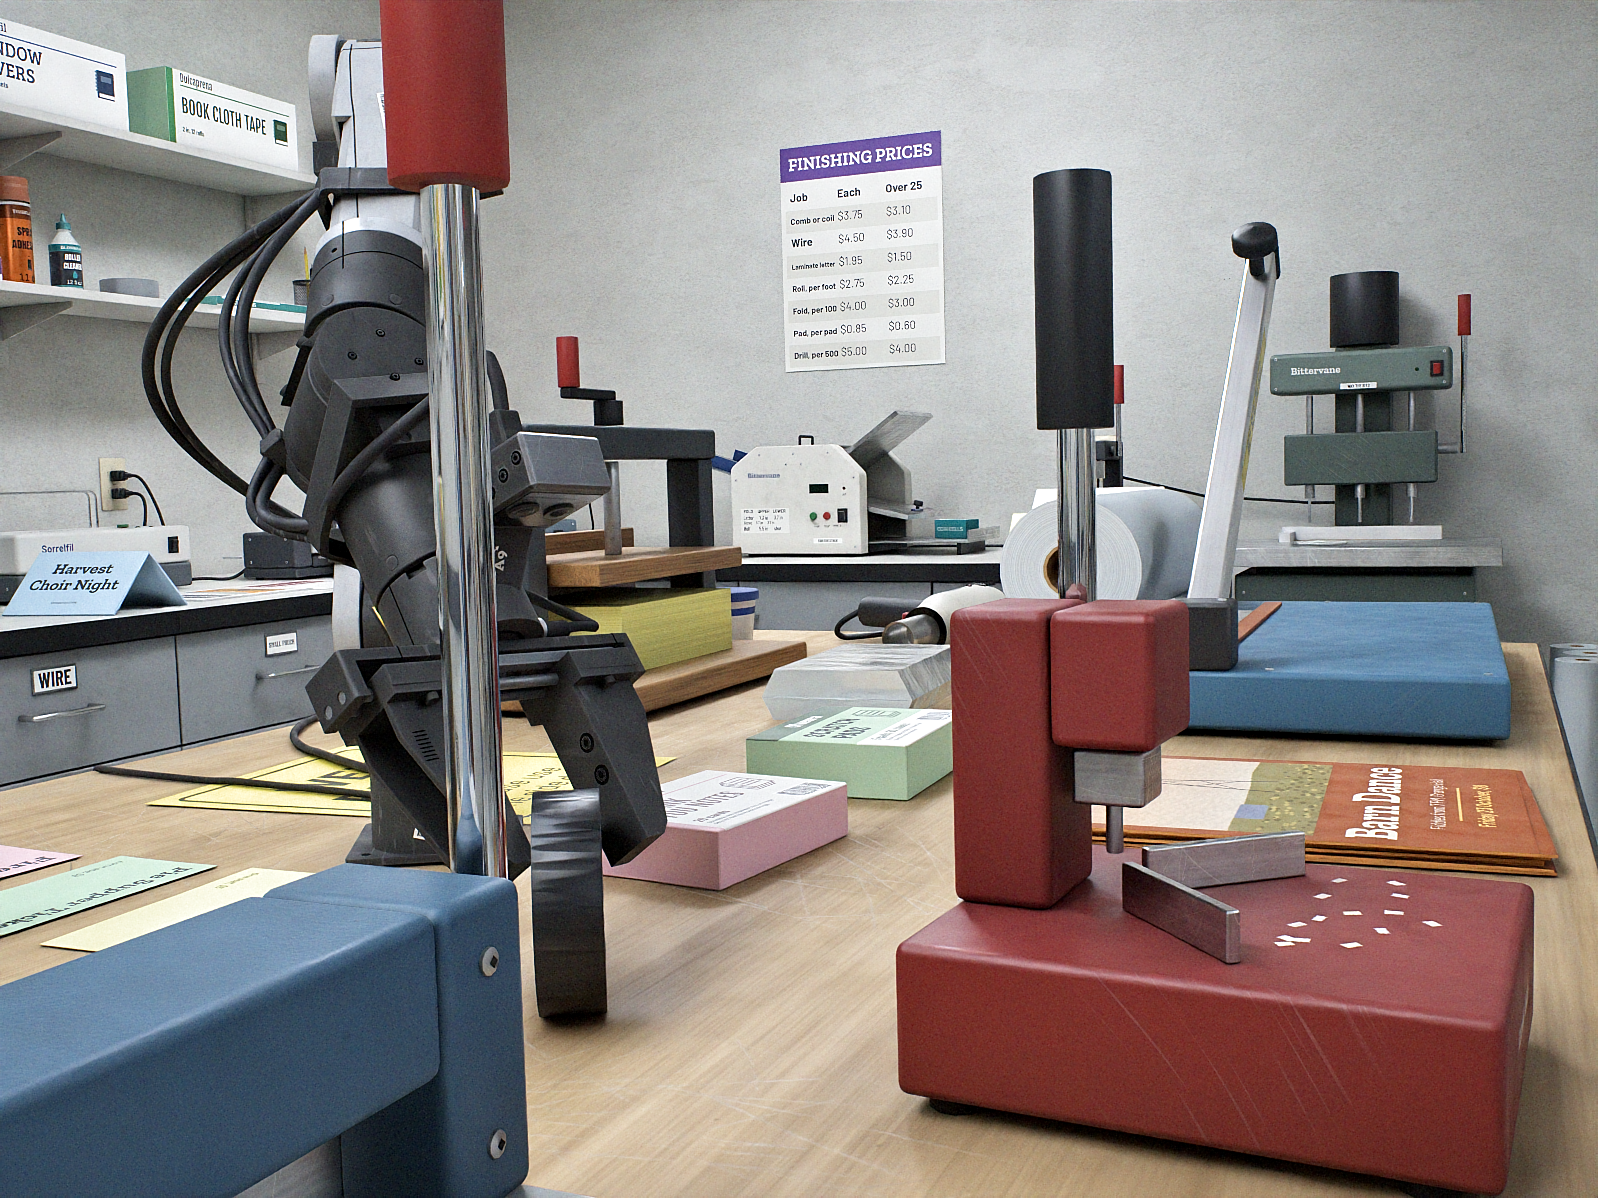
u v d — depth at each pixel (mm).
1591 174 3458
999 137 3984
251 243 743
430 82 344
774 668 1532
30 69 2970
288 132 3613
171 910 750
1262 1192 431
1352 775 937
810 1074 525
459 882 339
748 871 780
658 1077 526
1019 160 3969
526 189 4559
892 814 919
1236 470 1283
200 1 3673
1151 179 3841
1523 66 3494
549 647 644
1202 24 3763
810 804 832
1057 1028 462
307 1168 309
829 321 4209
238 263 748
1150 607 508
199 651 2697
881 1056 539
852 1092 509
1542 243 3508
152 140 3216
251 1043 268
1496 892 524
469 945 326
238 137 3465
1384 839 777
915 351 4118
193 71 3655
